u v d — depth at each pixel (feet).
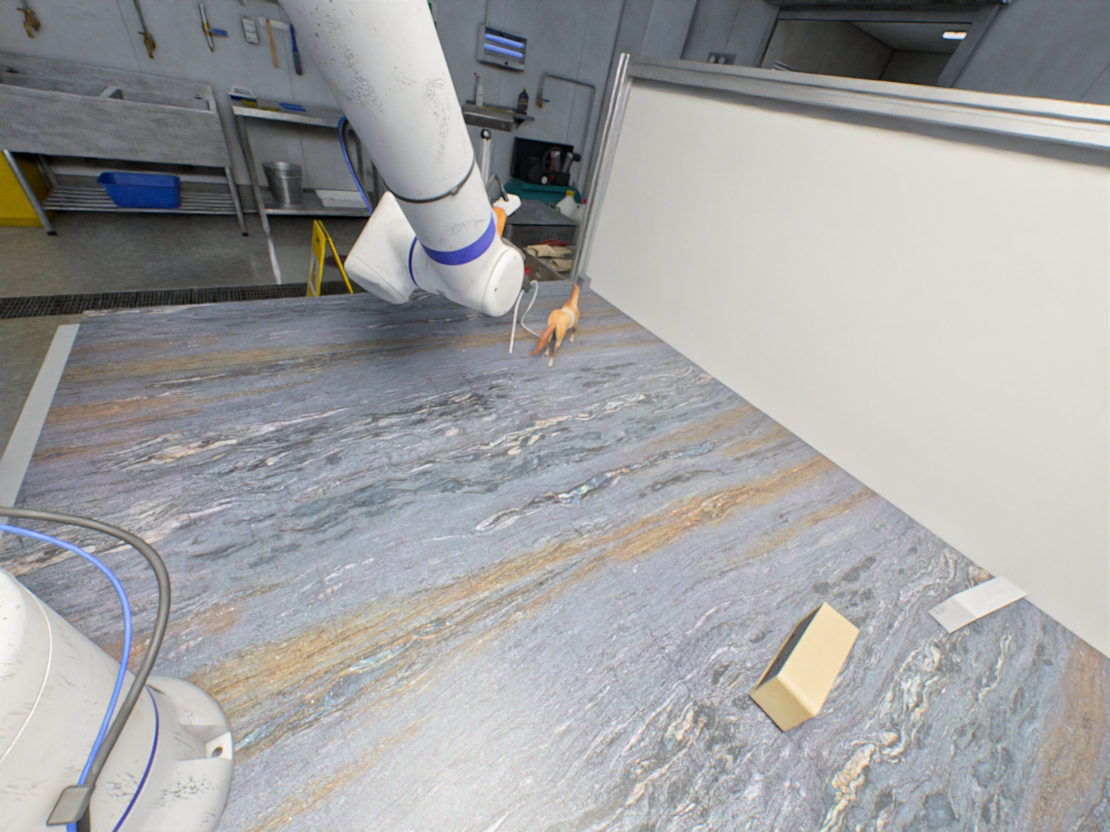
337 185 12.697
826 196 2.645
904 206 2.342
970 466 2.344
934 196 2.232
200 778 1.077
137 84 9.430
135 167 10.246
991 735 1.672
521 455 2.440
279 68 10.522
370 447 2.278
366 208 12.150
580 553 1.990
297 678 1.408
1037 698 1.832
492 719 1.416
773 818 1.345
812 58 19.701
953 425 2.367
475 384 2.911
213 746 1.215
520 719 1.430
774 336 3.114
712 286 3.458
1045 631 2.124
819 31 18.943
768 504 2.491
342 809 1.188
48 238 8.764
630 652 1.671
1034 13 8.388
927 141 2.209
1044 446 2.093
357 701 1.388
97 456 1.934
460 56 12.366
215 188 11.241
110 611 1.463
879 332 2.564
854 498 2.679
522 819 1.238
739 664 1.712
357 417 2.443
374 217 1.941
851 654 1.836
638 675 1.609
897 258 2.416
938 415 2.413
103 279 7.919
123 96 9.306
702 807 1.334
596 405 2.975
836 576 2.159
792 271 2.910
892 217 2.396
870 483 2.786
